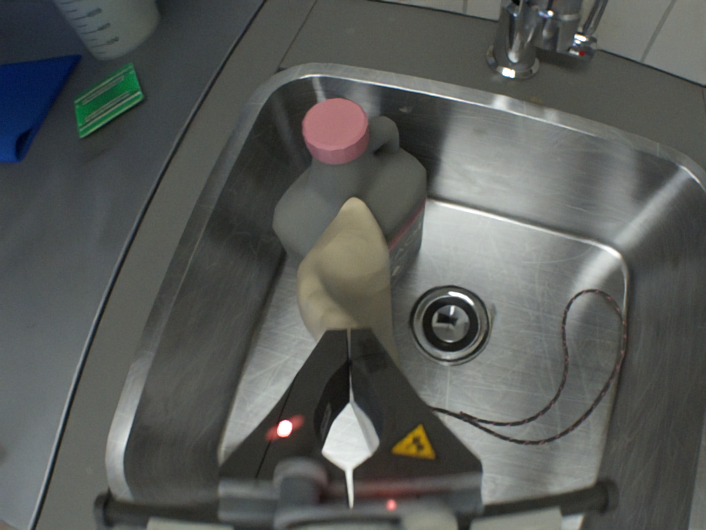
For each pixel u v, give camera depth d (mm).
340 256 321
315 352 192
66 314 367
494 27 442
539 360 486
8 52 527
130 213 396
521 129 413
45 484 314
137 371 342
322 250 314
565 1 143
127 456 324
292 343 516
